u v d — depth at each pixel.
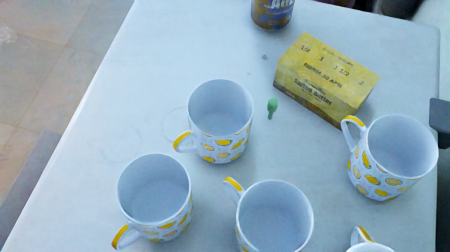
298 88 0.558
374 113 0.576
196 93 0.502
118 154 0.544
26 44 1.720
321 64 0.540
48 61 1.677
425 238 0.490
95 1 1.843
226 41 0.639
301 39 0.561
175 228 0.452
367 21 0.661
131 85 0.598
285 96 0.589
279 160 0.540
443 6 0.937
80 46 1.716
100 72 0.611
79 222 0.499
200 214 0.504
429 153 0.471
